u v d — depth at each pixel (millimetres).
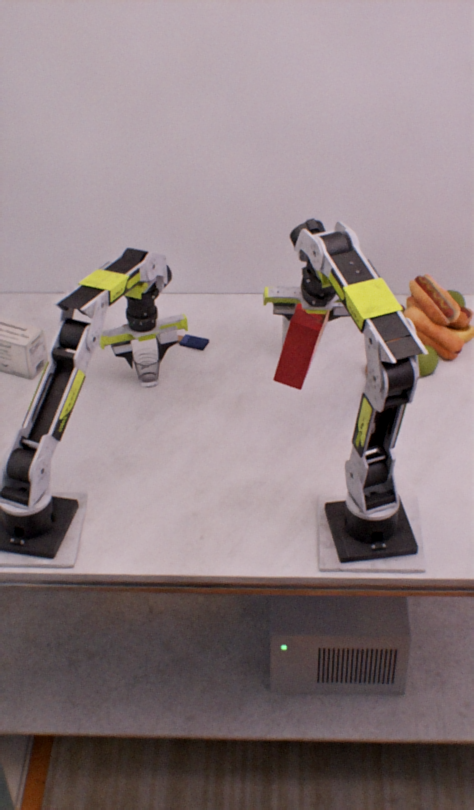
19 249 2649
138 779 2597
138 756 2645
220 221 2581
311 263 1946
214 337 2569
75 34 2311
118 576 2028
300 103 2390
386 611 2418
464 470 2213
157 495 2177
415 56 2314
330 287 1952
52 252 2651
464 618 2654
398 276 2657
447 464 2227
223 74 2355
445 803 2532
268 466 2234
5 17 2293
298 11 2264
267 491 2180
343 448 2270
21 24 2301
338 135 2434
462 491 2168
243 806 2539
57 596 2733
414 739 2404
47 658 2589
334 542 2052
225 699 2493
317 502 2154
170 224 2591
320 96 2378
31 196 2557
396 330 1768
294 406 2375
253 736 2418
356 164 2476
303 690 2494
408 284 2670
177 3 2262
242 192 2531
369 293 1810
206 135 2446
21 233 2621
